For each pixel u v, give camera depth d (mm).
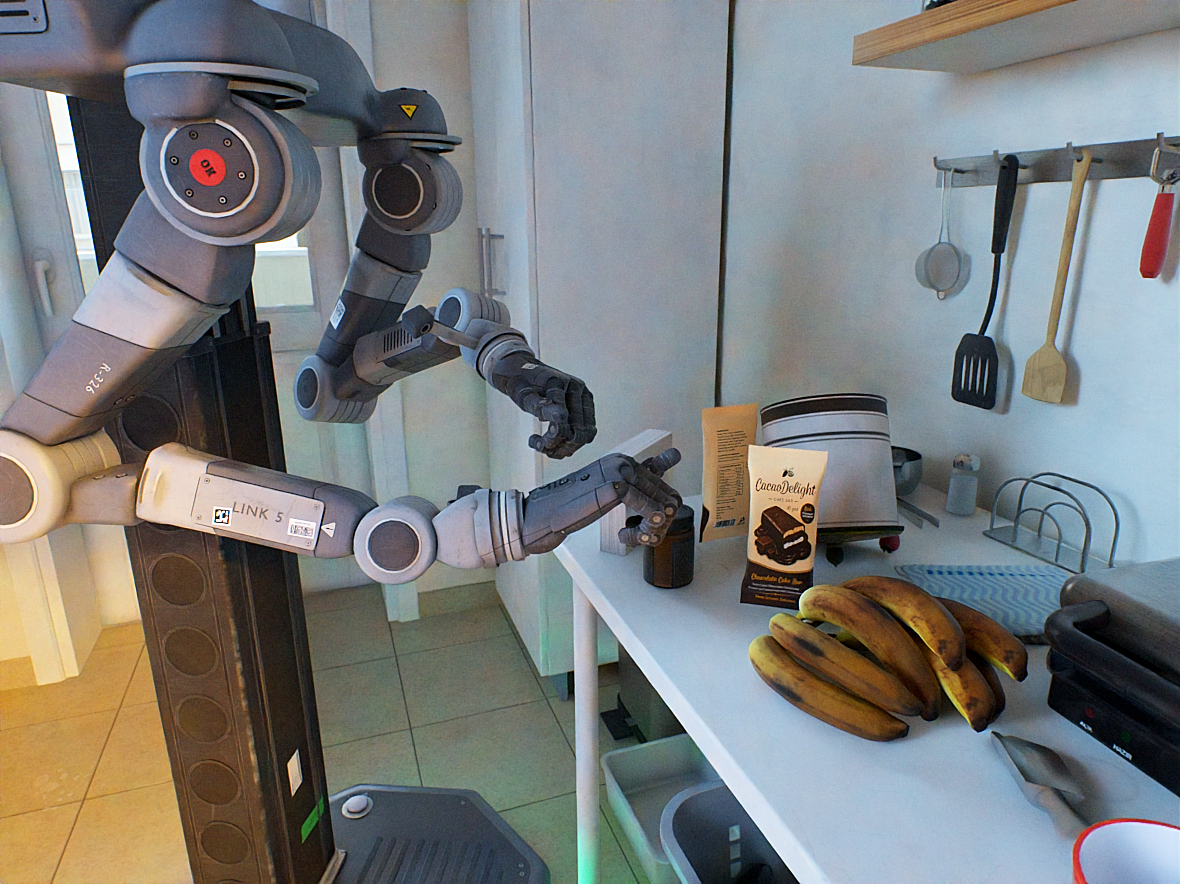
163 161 519
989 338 1024
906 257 1219
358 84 768
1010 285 1042
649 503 601
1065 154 941
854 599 682
